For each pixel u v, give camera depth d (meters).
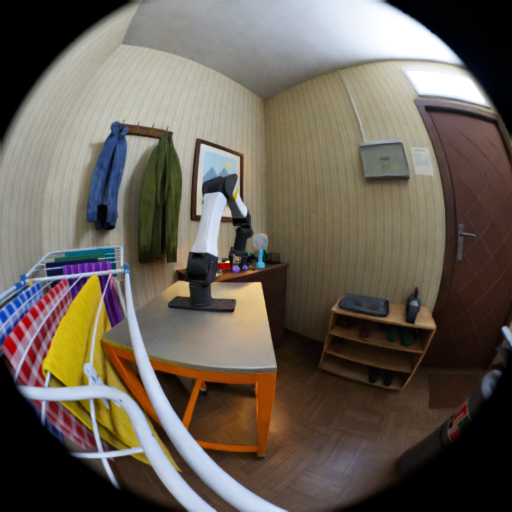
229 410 0.607
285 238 1.440
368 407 0.464
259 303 0.456
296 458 0.262
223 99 1.028
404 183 0.698
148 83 0.535
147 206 0.656
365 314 0.744
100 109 0.377
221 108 1.035
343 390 0.674
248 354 0.238
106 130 0.472
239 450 0.264
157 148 0.635
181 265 0.971
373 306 0.811
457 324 0.391
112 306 0.463
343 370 0.824
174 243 0.789
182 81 0.712
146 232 0.682
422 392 0.331
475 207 0.298
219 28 0.351
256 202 1.442
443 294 0.515
